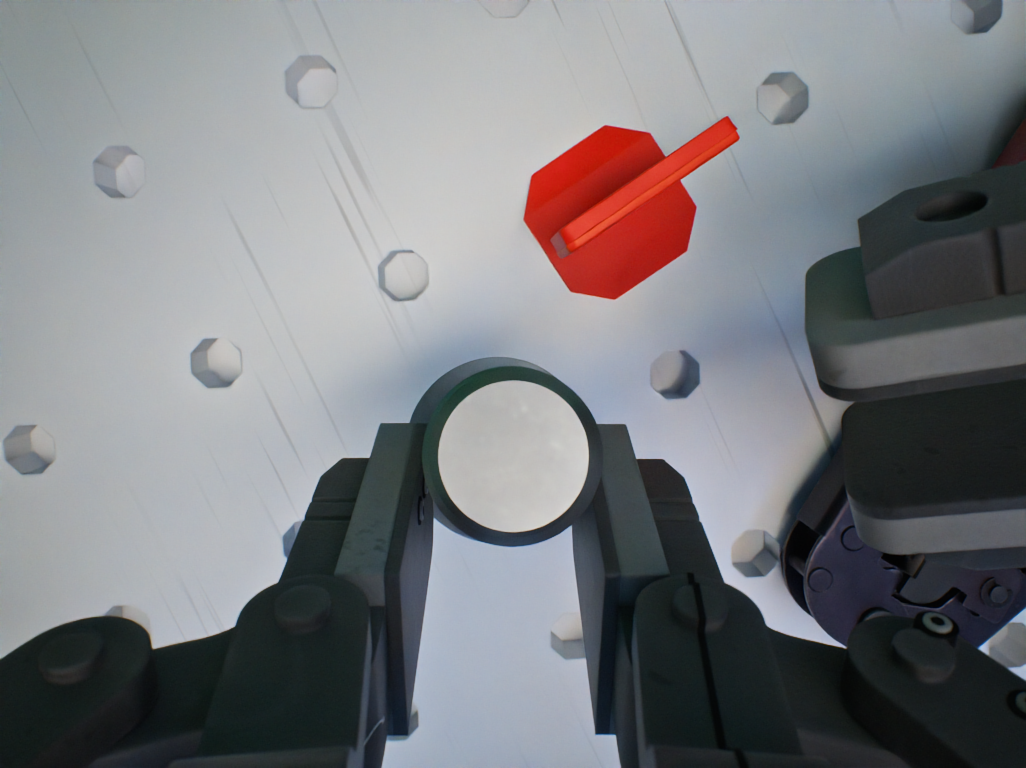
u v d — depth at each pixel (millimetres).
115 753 69
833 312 86
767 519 210
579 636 224
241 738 64
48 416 204
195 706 74
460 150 200
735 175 202
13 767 62
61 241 200
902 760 70
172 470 205
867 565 191
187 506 206
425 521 113
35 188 198
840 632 192
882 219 86
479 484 89
